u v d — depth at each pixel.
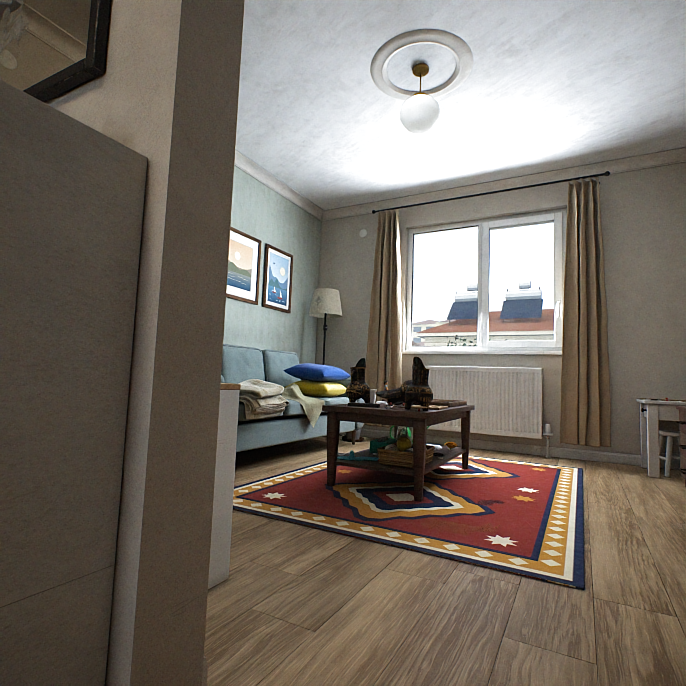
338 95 2.973
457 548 1.547
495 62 2.614
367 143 3.560
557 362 3.796
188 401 0.759
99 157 0.676
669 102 2.916
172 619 0.725
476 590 1.252
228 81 0.853
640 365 3.510
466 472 2.890
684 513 2.133
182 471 0.746
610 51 2.496
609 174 3.745
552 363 3.814
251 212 4.030
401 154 3.712
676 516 2.077
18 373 0.576
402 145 3.571
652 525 1.922
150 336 0.709
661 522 1.971
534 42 2.452
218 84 0.829
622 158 3.635
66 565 0.627
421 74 2.697
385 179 4.183
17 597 0.573
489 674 0.890
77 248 0.645
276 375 3.836
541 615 1.128
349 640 0.988
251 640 0.974
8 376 0.566
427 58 2.603
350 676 0.868
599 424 3.496
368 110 3.125
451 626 1.061
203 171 0.794
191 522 0.762
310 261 4.905
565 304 3.661
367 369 4.432
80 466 0.646
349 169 4.012
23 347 0.582
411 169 3.967
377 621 1.071
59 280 0.623
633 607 1.188
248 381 2.837
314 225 4.986
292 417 3.184
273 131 3.438
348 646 0.966
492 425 3.887
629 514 2.079
